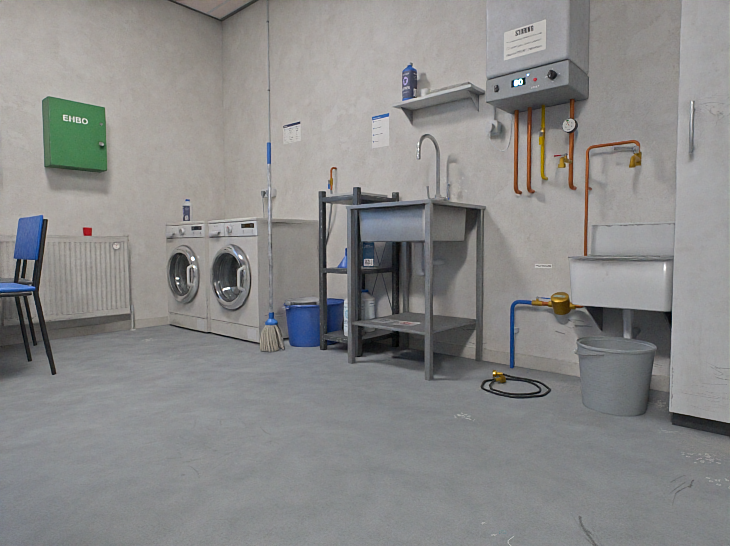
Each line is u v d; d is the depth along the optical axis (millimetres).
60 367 2598
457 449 1533
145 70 3832
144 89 3831
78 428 1723
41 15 3291
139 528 1109
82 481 1333
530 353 2544
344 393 2120
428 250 2283
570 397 2052
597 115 2275
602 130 2264
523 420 1785
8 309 3123
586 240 2271
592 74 2282
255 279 3158
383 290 3199
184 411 1896
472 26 2686
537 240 2493
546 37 2124
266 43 3912
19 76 3209
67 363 2687
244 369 2541
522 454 1494
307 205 3665
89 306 3490
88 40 3516
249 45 4065
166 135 3978
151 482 1326
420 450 1526
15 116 3199
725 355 1584
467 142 2738
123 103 3714
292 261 3358
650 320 2165
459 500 1226
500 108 2440
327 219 3526
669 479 1331
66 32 3408
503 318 2637
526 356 2547
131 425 1750
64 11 3394
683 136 1635
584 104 2312
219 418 1818
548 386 2214
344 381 2308
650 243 2126
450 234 2491
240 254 3208
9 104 3172
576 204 2356
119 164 3706
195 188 4188
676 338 1673
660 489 1277
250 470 1394
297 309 3056
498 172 2620
